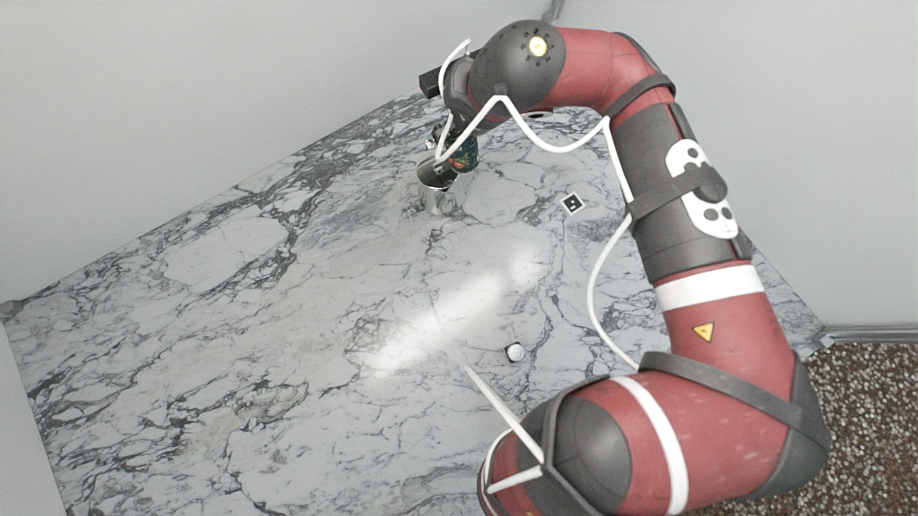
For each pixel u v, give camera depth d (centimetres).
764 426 27.0
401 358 96.6
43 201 79.2
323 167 110.0
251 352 96.8
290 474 89.8
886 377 165.4
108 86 67.4
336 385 94.9
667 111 38.6
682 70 94.9
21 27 54.3
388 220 106.0
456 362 96.5
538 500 31.1
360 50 92.5
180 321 98.6
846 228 81.2
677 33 90.7
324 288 101.0
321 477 89.7
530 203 107.6
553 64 38.0
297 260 102.9
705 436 26.2
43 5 53.6
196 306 99.6
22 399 92.4
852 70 66.0
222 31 70.4
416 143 112.1
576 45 39.0
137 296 100.2
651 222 36.3
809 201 85.0
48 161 72.7
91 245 97.1
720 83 88.1
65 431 91.8
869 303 85.7
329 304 100.0
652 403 27.6
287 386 94.7
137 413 92.9
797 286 100.0
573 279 102.1
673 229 34.5
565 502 27.8
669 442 25.8
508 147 112.0
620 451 25.1
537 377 95.7
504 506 41.3
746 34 77.6
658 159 36.7
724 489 26.2
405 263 102.9
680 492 25.3
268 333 98.0
